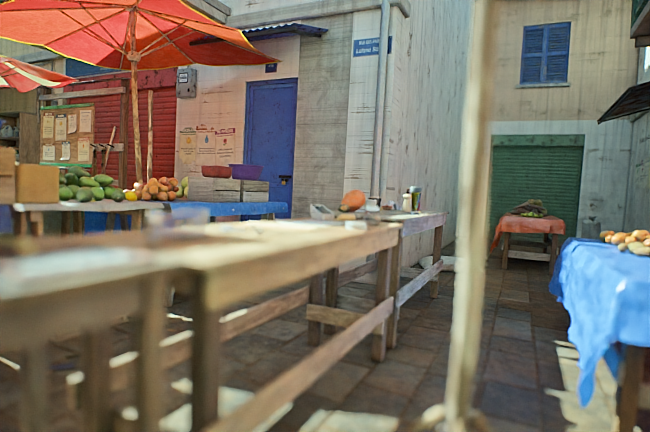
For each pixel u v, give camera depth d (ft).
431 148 18.682
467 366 2.944
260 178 15.201
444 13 19.164
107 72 18.354
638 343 4.701
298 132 14.210
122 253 2.602
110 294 2.262
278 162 14.836
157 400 2.577
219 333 3.090
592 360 4.575
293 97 14.429
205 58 14.370
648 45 13.501
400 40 13.097
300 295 7.419
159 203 8.908
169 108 17.264
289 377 3.996
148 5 10.750
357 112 13.237
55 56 19.753
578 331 6.398
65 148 14.996
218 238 4.006
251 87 15.193
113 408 3.786
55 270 2.001
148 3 10.461
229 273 3.032
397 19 12.650
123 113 13.634
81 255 2.455
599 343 4.570
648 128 21.908
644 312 4.371
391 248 7.154
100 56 14.062
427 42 16.471
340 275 9.049
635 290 4.477
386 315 6.941
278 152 14.821
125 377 4.116
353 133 13.322
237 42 12.190
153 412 2.553
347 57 13.320
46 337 1.956
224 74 15.525
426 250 19.429
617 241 8.209
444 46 19.716
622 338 4.405
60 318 2.013
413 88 15.002
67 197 7.842
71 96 14.684
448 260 16.165
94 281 2.063
